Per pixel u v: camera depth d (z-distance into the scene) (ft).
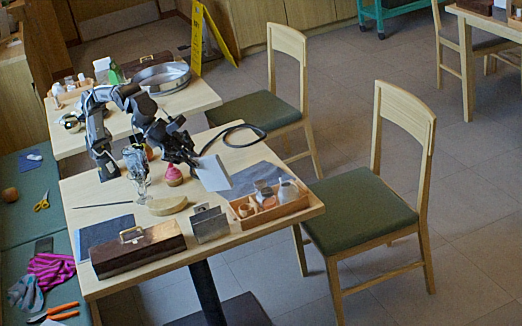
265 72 15.879
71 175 12.807
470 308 7.702
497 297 7.771
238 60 17.007
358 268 8.776
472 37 11.787
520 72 13.406
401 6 16.497
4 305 7.013
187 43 19.176
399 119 7.634
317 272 8.859
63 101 9.962
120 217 6.542
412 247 8.959
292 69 15.741
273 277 8.930
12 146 11.948
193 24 16.294
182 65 9.886
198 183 6.907
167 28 21.083
